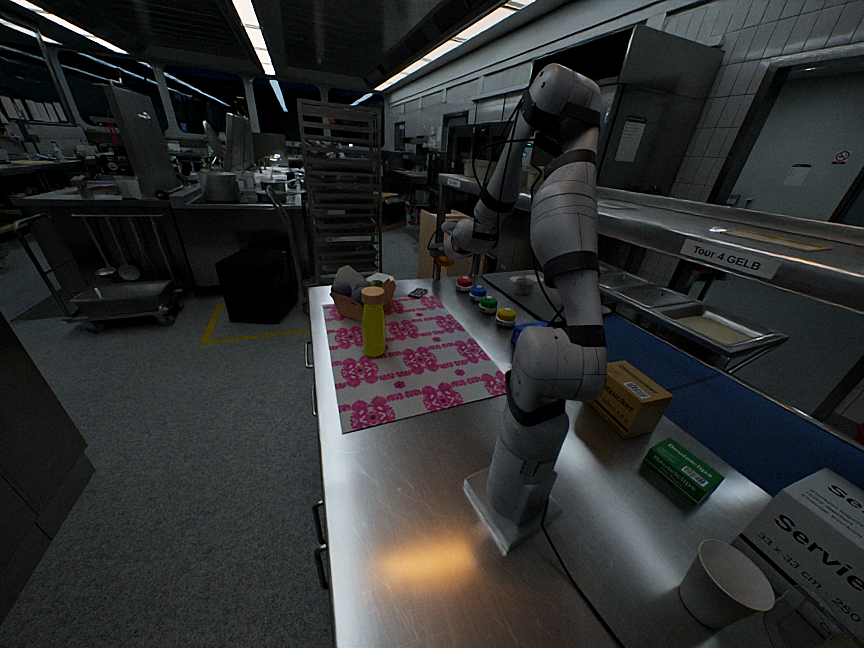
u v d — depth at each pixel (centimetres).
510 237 338.2
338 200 250.5
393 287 110.7
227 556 117.9
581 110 46.4
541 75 47.4
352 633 38.2
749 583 40.1
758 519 46.4
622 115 220.7
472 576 44.2
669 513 54.3
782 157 472.2
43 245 241.9
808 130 445.3
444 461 60.3
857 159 408.9
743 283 460.6
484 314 116.9
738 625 41.5
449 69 617.2
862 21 174.9
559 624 40.3
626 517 53.2
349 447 61.6
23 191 463.5
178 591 108.0
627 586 44.5
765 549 45.9
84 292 237.6
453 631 39.0
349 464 58.3
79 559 113.9
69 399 179.2
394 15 487.1
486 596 42.3
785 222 52.1
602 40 220.8
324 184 239.6
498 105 492.6
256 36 547.4
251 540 123.2
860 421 191.1
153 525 125.4
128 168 322.7
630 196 76.3
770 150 483.3
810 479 45.2
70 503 128.2
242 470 148.6
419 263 353.1
